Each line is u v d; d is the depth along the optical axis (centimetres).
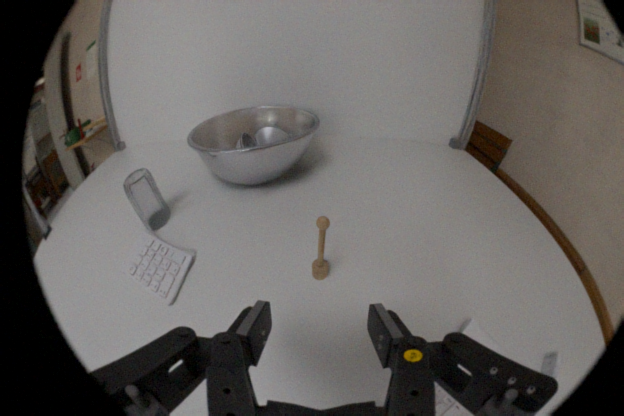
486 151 80.5
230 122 43.4
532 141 55.1
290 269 21.6
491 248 25.3
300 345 13.6
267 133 40.1
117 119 36.6
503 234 28.1
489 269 21.6
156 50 30.2
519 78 54.8
